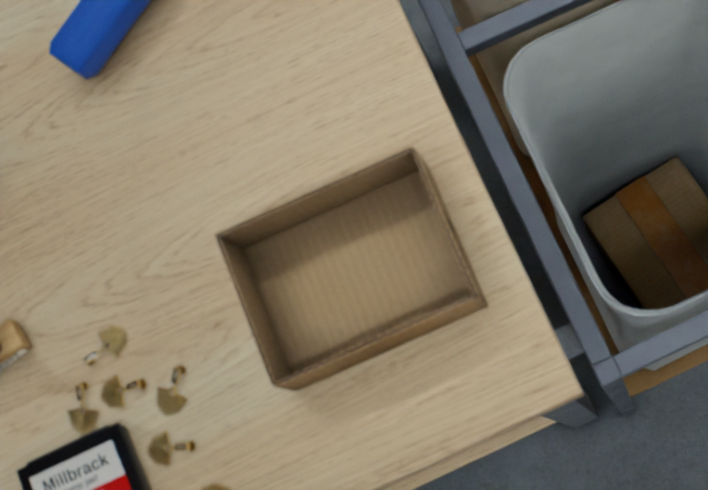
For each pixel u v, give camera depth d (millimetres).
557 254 1035
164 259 932
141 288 927
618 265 1622
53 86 965
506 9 1149
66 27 922
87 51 923
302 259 928
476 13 1164
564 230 1471
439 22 1082
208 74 967
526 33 1223
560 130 1322
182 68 968
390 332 860
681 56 1279
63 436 901
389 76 966
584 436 1785
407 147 952
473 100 1066
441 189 945
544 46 1082
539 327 920
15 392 908
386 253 929
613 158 1544
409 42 972
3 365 901
